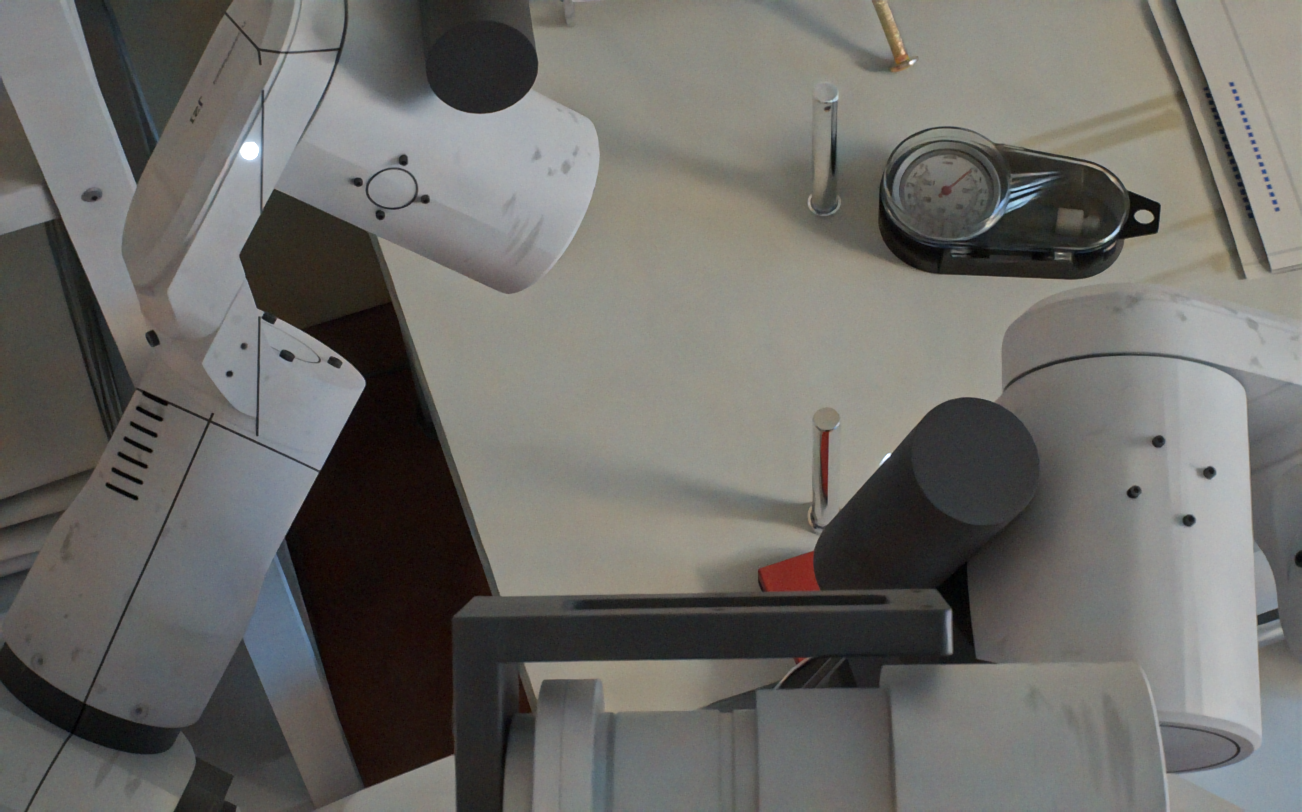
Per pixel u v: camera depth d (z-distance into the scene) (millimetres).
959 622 717
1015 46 1280
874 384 1182
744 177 1246
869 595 467
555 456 1171
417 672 2065
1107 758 431
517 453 1172
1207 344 674
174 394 814
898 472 653
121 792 815
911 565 676
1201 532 653
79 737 828
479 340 1205
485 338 1205
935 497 641
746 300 1210
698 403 1182
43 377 1415
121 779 819
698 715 456
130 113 1638
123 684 822
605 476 1164
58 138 1139
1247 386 687
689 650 441
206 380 802
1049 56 1276
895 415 1173
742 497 1155
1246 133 1235
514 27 770
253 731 1827
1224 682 641
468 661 442
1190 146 1243
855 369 1187
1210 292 1200
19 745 810
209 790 855
